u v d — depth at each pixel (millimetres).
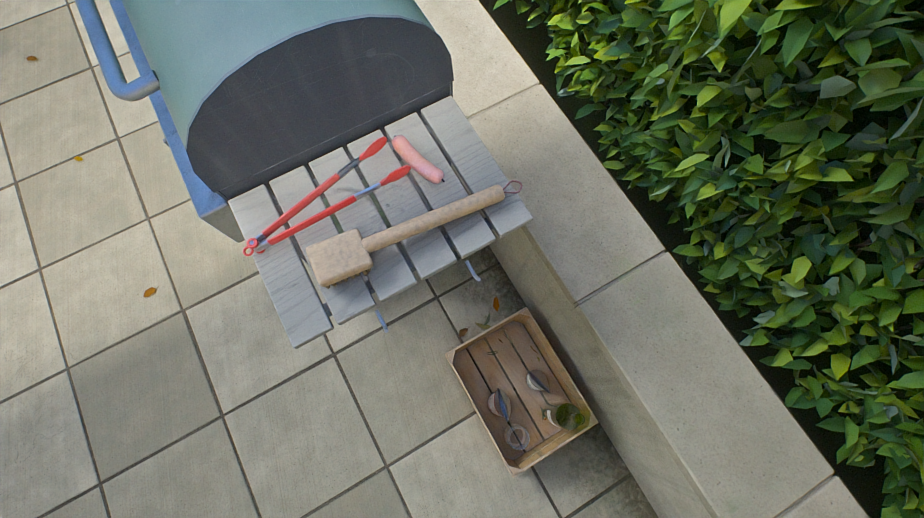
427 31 571
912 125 591
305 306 606
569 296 960
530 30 1628
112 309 1481
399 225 603
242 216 647
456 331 1465
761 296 1059
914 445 819
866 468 1189
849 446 930
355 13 503
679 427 859
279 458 1340
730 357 902
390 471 1331
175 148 700
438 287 1509
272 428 1367
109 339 1450
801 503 821
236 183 639
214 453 1344
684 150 940
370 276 619
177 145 702
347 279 610
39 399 1391
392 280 618
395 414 1380
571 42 1274
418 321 1473
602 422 1338
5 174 1640
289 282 616
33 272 1523
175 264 1532
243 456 1341
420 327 1466
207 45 495
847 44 603
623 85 1101
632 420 1075
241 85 496
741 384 885
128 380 1410
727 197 937
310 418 1376
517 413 1376
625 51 1054
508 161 1044
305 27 483
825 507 817
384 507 1299
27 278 1516
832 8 617
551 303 1210
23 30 1854
